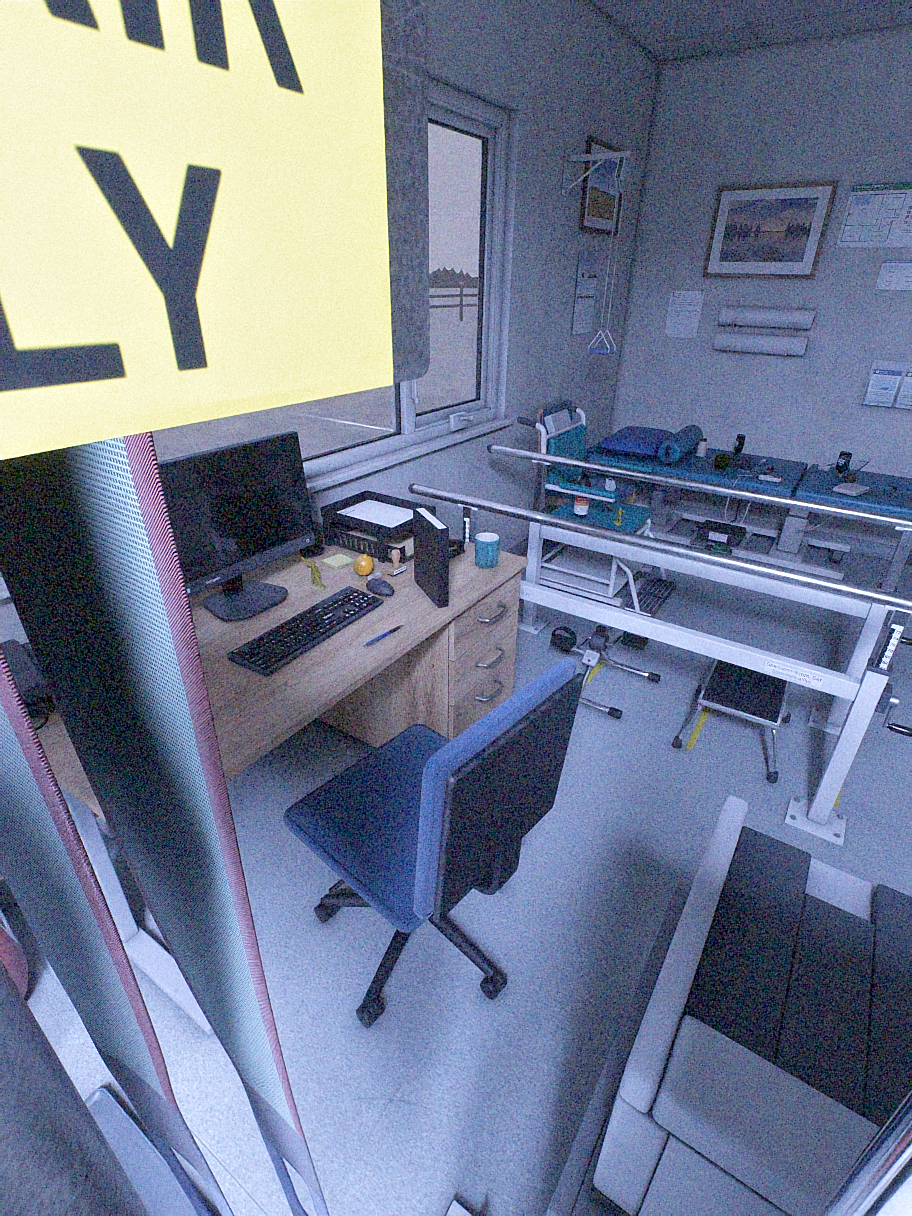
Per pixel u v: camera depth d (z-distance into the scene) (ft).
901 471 12.188
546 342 11.108
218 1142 4.083
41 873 0.874
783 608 10.913
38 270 0.181
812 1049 1.815
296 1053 4.556
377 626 5.340
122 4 0.180
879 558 12.982
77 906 0.841
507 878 4.259
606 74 10.253
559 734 4.065
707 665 9.251
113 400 0.208
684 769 7.277
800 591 7.606
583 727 7.921
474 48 7.476
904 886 5.919
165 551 0.714
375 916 5.539
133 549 0.758
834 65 10.458
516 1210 3.813
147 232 0.203
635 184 12.401
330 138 0.251
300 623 5.221
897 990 1.971
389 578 6.185
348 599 5.622
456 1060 4.536
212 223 0.220
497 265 9.407
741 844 2.470
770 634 10.100
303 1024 4.733
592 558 11.037
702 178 12.097
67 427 0.200
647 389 14.257
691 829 6.484
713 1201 1.681
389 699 6.837
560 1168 3.997
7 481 0.889
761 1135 1.545
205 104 0.207
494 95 8.027
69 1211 0.299
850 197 10.998
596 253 11.726
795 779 7.165
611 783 7.053
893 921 2.184
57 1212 0.290
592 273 11.821
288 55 0.226
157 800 1.081
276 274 0.248
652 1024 1.770
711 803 6.812
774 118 11.153
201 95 0.205
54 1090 0.292
